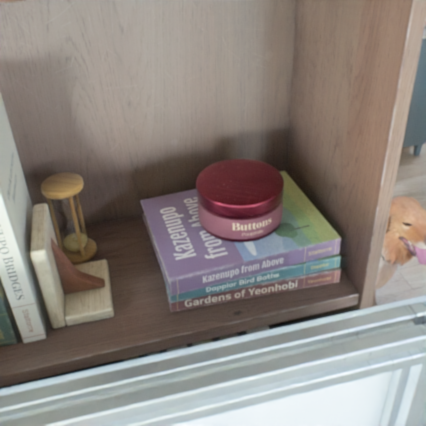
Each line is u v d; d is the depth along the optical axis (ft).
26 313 2.041
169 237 2.300
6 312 2.021
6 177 1.892
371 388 1.869
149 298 2.302
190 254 2.201
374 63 1.844
